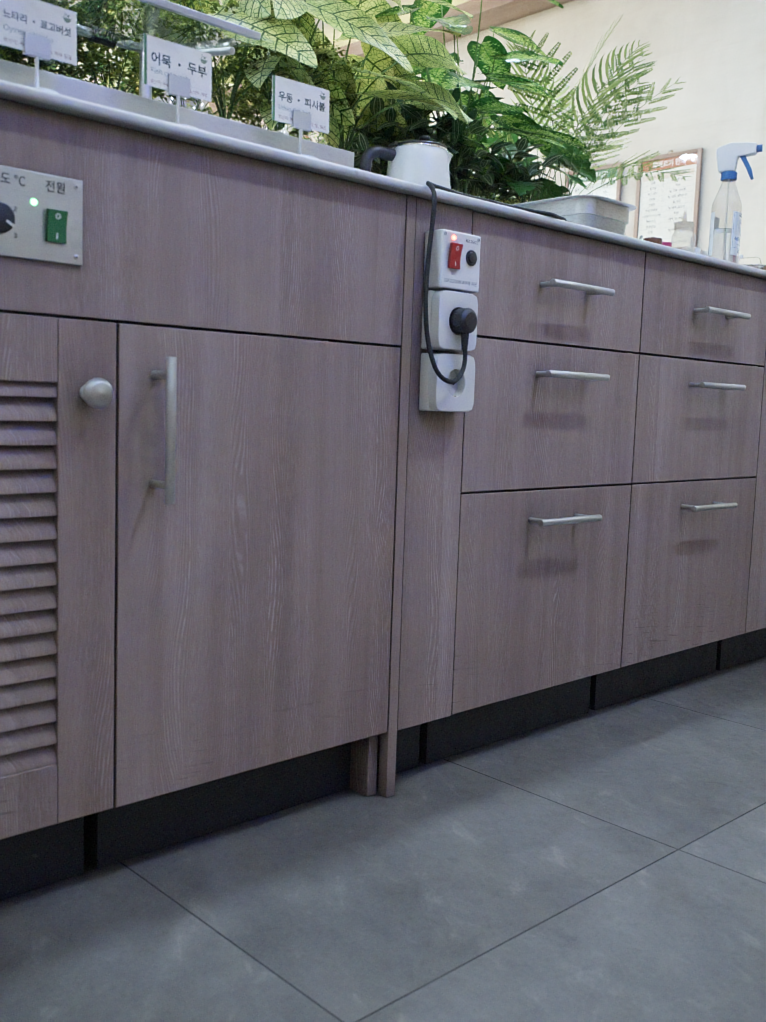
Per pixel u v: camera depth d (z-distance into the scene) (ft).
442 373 4.740
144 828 4.222
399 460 4.767
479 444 5.151
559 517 5.685
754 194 14.243
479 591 5.266
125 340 3.725
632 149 15.646
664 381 6.302
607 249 5.749
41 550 3.604
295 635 4.430
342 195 4.369
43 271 3.485
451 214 4.845
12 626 3.552
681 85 14.990
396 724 4.931
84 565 3.700
